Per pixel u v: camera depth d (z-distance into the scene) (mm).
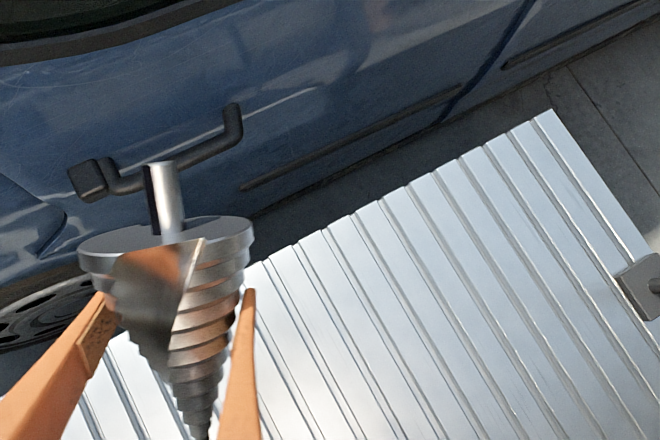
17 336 1062
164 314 151
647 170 1558
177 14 478
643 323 510
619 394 489
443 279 503
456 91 994
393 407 467
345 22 605
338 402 475
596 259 527
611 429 480
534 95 1593
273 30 560
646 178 1559
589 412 484
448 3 670
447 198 539
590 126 1581
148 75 523
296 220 1417
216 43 535
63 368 136
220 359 165
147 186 153
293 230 1408
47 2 477
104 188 562
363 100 793
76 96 500
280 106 666
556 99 1596
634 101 1620
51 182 565
